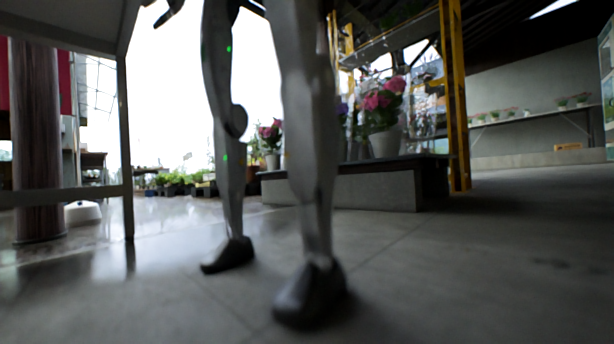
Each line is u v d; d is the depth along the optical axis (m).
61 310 0.389
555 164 4.420
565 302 0.304
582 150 4.174
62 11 0.695
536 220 0.713
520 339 0.248
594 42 4.334
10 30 0.691
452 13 1.554
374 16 3.657
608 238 0.517
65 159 3.115
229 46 0.538
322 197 0.346
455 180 1.592
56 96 1.094
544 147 4.854
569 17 4.546
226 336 0.290
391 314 0.308
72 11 0.698
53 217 1.030
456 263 0.450
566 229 0.603
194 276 0.489
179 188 4.447
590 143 4.351
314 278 0.336
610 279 0.351
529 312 0.290
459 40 1.782
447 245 0.554
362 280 0.411
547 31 4.767
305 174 0.347
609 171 2.281
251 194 2.916
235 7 0.552
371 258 0.510
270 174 1.788
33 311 0.393
